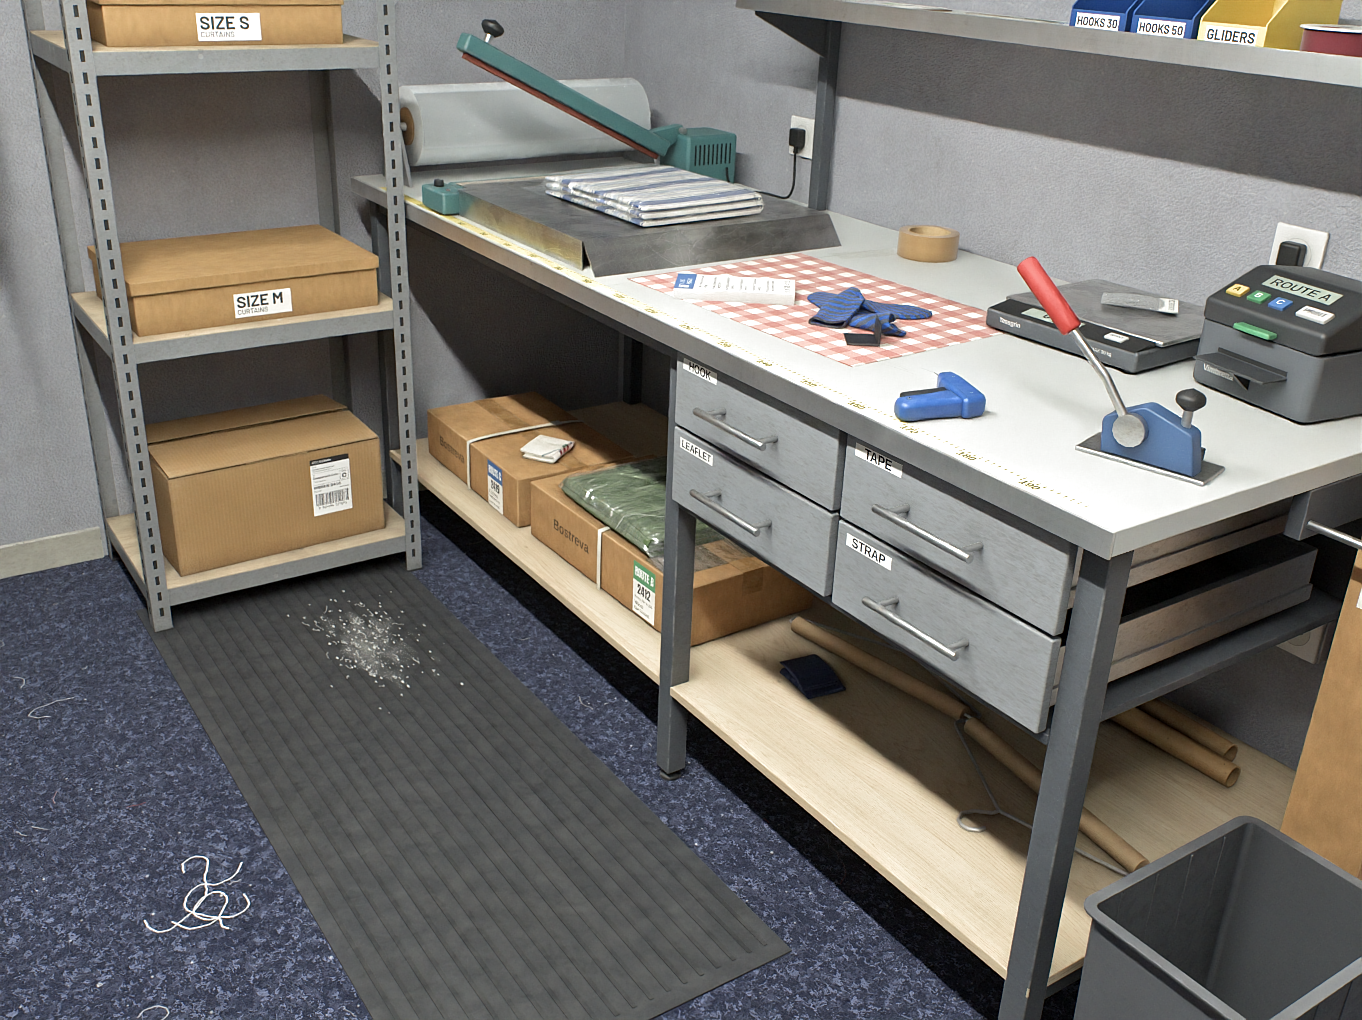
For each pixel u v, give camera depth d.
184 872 2.138
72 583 3.018
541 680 2.712
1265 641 1.803
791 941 2.045
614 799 2.350
